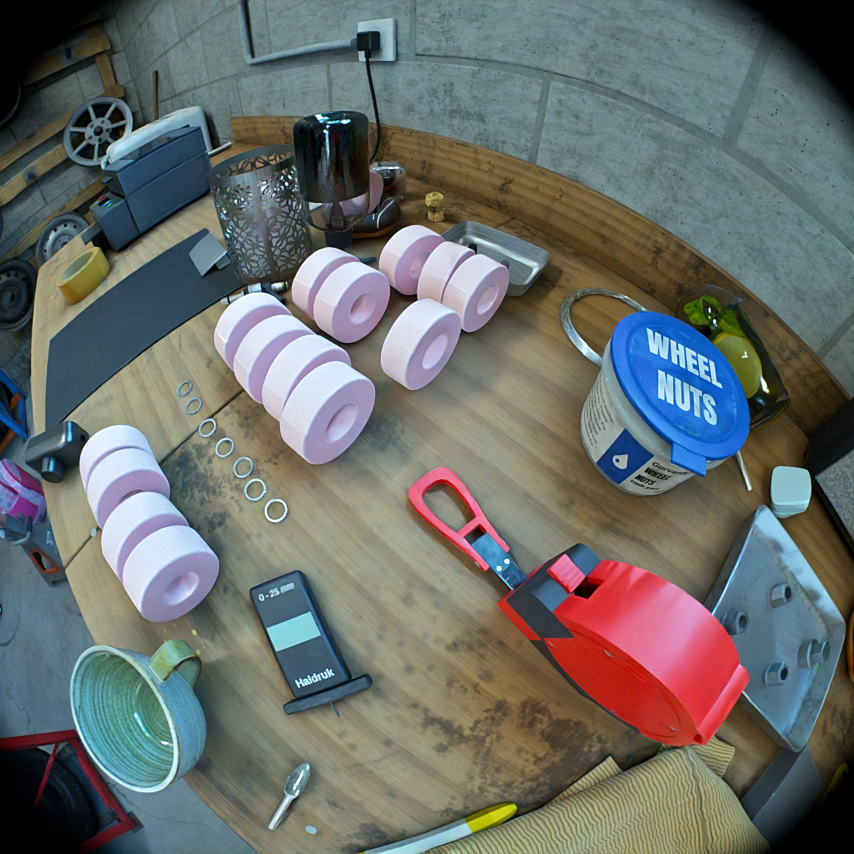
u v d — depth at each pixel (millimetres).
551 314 360
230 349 269
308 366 236
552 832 120
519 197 428
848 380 223
